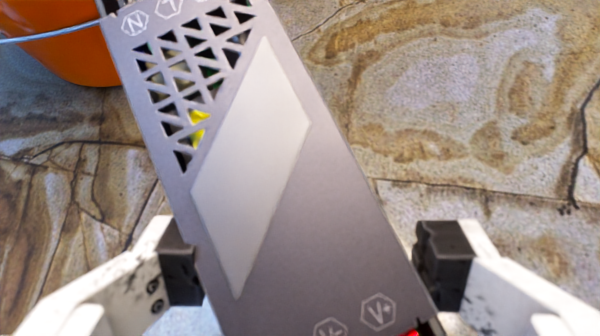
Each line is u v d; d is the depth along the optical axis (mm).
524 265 210
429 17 305
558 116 250
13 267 249
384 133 260
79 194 269
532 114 253
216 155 95
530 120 251
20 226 263
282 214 90
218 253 89
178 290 93
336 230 88
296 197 91
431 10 308
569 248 211
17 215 267
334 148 92
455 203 232
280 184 92
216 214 91
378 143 257
